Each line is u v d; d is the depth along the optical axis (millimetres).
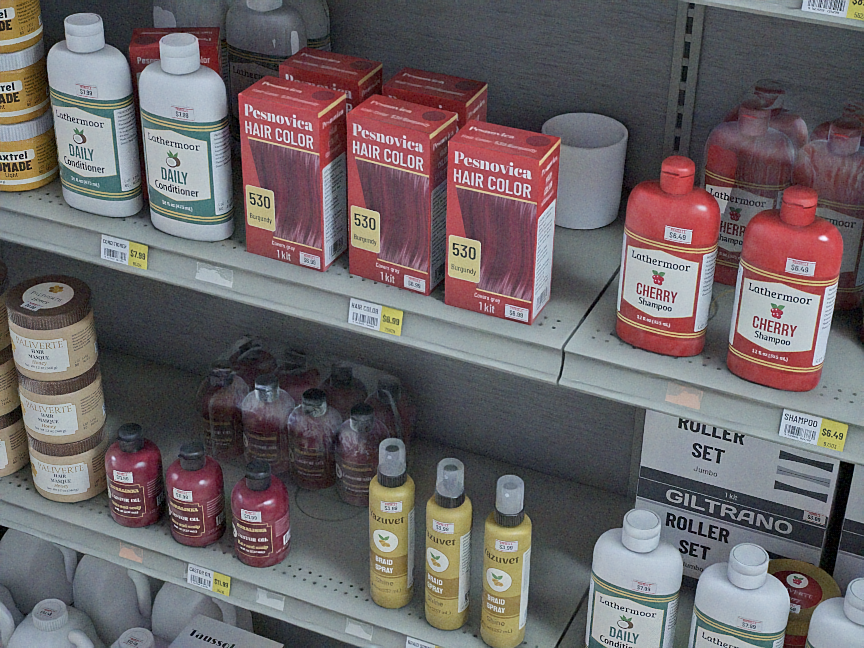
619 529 1522
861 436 1290
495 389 1844
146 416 1956
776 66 1502
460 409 1882
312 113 1388
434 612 1629
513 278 1381
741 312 1303
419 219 1401
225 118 1462
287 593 1687
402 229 1416
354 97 1455
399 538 1613
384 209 1415
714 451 1598
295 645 2228
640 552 1493
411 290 1445
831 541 1688
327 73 1458
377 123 1373
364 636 1666
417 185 1384
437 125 1365
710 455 1603
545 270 1400
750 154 1385
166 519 1787
